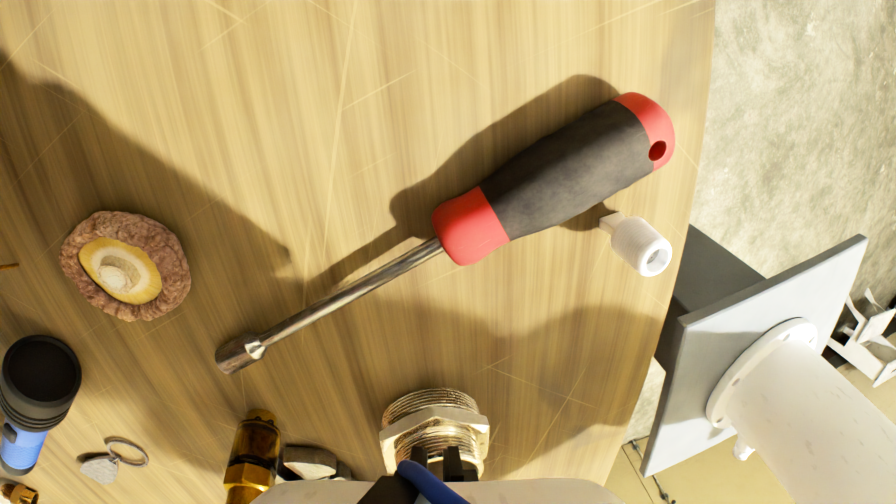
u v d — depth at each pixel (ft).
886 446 0.506
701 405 0.932
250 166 0.492
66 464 0.731
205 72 0.428
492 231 0.498
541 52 0.480
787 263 5.069
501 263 0.620
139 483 0.787
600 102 0.522
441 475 0.713
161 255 0.457
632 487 5.681
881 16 3.333
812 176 4.358
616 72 0.505
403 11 0.436
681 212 0.633
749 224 4.521
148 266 0.471
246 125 0.468
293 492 0.301
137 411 0.665
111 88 0.410
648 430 6.459
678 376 0.832
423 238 0.579
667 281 0.703
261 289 0.578
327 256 0.570
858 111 3.986
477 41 0.464
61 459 0.721
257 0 0.402
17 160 0.417
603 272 0.663
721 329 0.782
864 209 4.945
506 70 0.486
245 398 0.679
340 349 0.653
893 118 4.161
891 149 4.451
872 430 0.548
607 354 0.768
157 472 0.768
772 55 3.459
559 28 0.468
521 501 0.285
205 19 0.400
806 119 3.912
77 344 0.573
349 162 0.512
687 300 1.061
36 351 0.510
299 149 0.493
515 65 0.484
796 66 3.554
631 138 0.446
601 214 0.608
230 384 0.659
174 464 0.758
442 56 0.467
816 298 0.828
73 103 0.406
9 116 0.388
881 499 0.450
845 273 0.813
